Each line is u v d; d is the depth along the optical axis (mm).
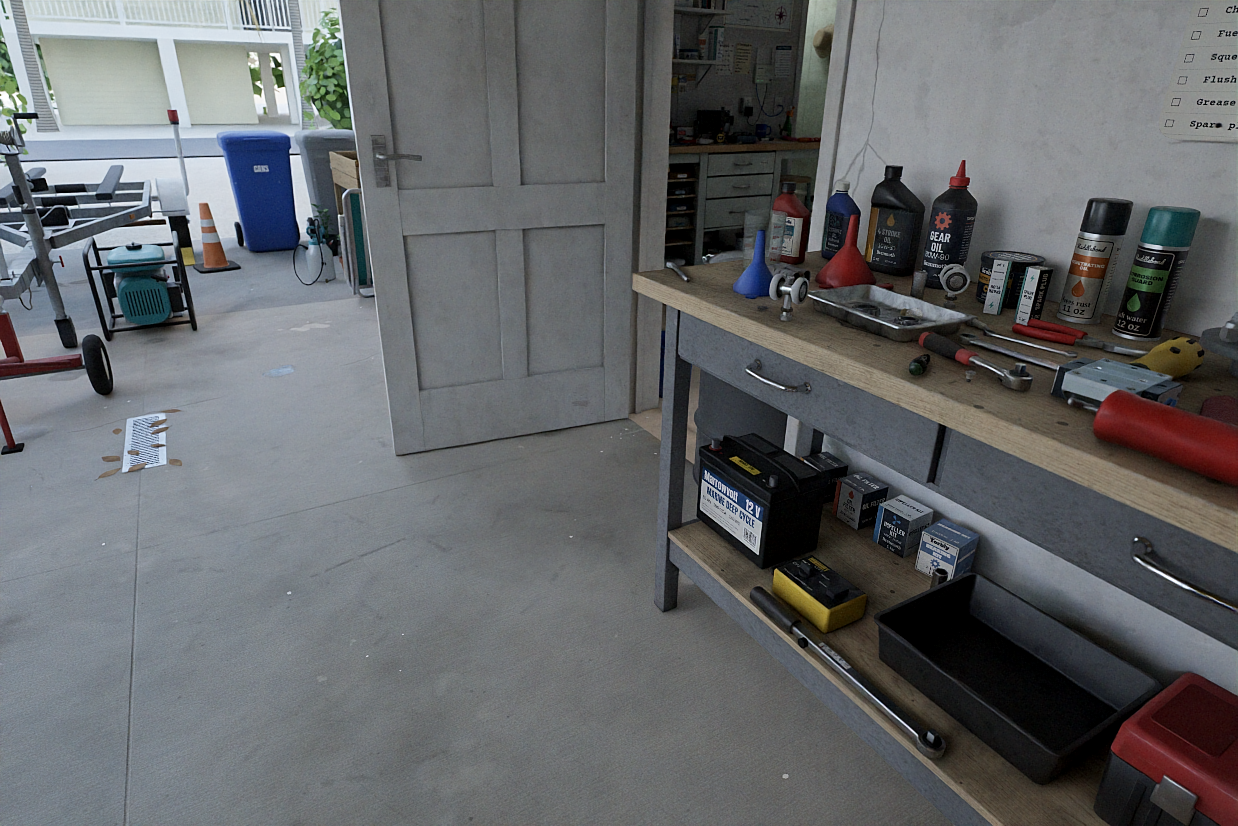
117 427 2800
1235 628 748
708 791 1380
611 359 2795
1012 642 1402
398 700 1575
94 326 3960
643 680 1637
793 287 1195
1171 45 1144
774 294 1219
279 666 1662
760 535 1588
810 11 7215
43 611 1825
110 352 3582
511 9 2200
